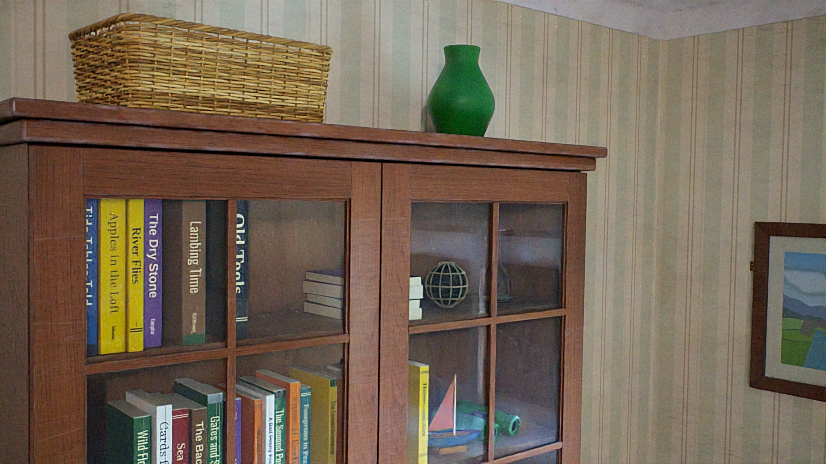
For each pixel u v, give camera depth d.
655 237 2.374
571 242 1.657
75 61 1.222
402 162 1.388
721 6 2.180
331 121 1.628
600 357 2.228
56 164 1.008
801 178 2.050
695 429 2.288
